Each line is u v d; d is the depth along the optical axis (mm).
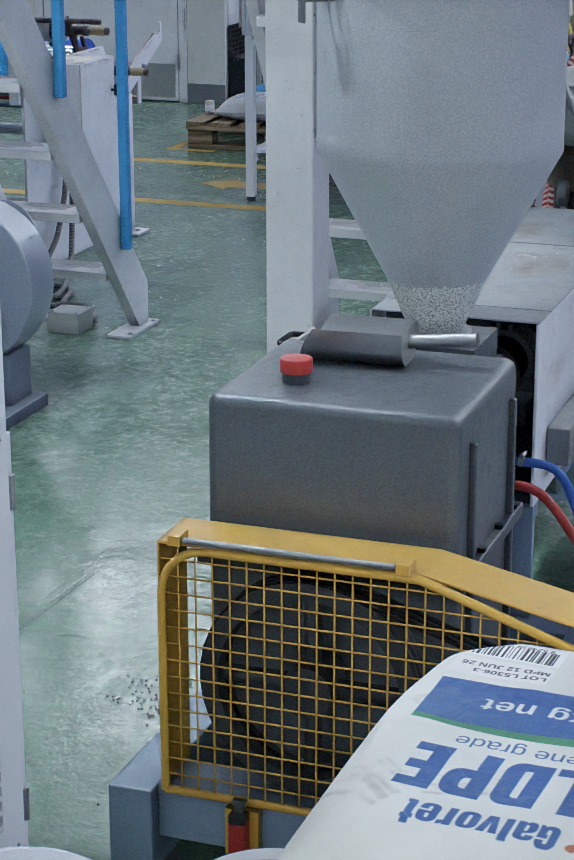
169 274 7935
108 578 4882
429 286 3750
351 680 3250
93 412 6182
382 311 4130
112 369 6639
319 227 4791
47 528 5213
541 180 3682
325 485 3335
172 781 3456
